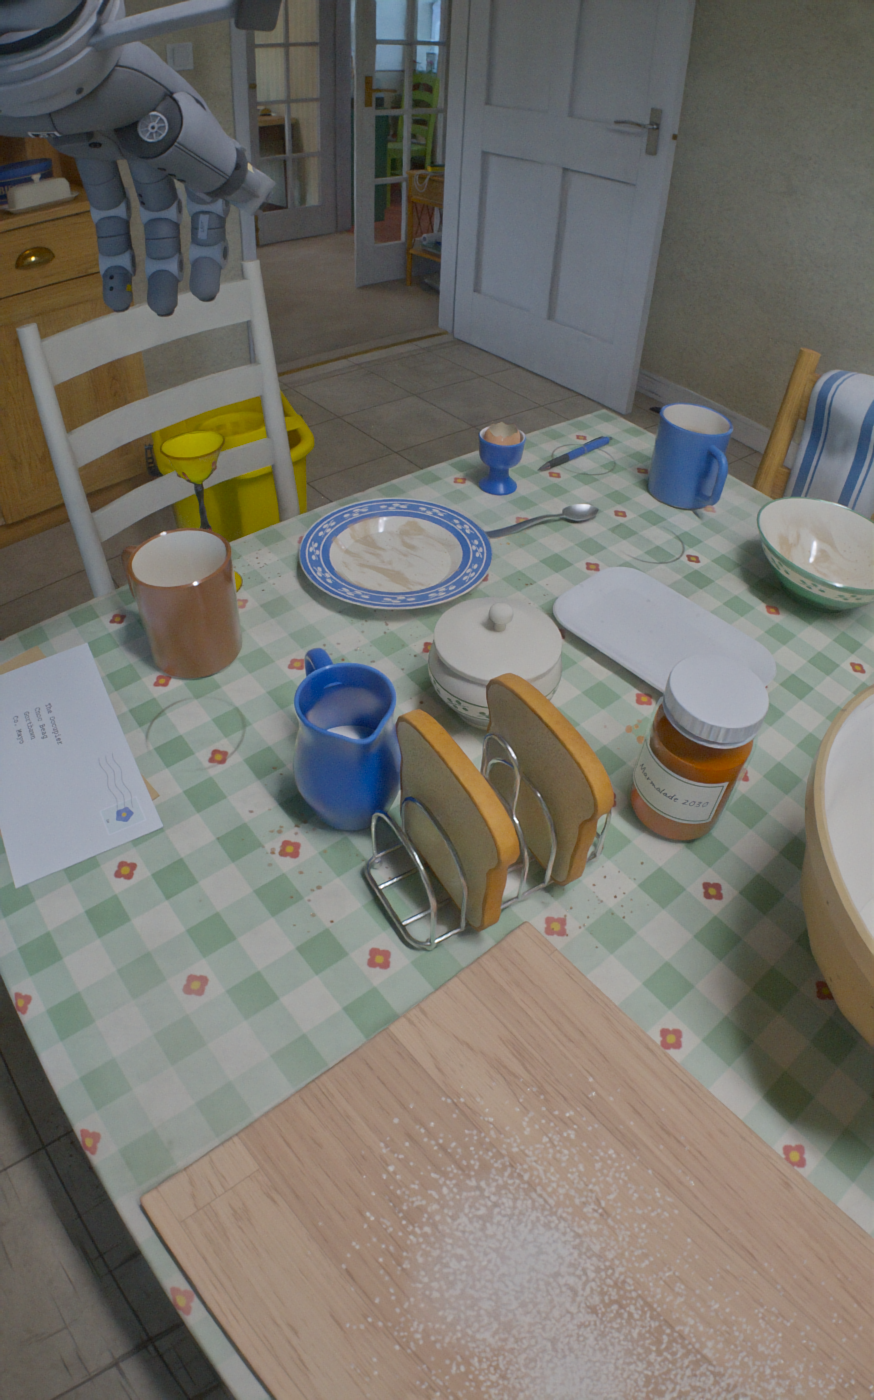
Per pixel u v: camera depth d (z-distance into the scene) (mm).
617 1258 328
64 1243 899
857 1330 292
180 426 1877
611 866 518
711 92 2100
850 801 479
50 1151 992
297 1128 372
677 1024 438
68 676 622
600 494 861
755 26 1862
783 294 2292
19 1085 1058
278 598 706
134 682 623
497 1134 374
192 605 575
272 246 4465
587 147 2301
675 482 827
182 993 440
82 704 600
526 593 725
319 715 522
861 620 724
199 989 443
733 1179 355
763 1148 366
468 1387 284
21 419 1856
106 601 697
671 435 798
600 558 771
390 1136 372
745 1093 406
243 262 1047
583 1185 355
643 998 450
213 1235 329
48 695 606
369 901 493
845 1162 373
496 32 2309
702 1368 286
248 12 251
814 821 377
